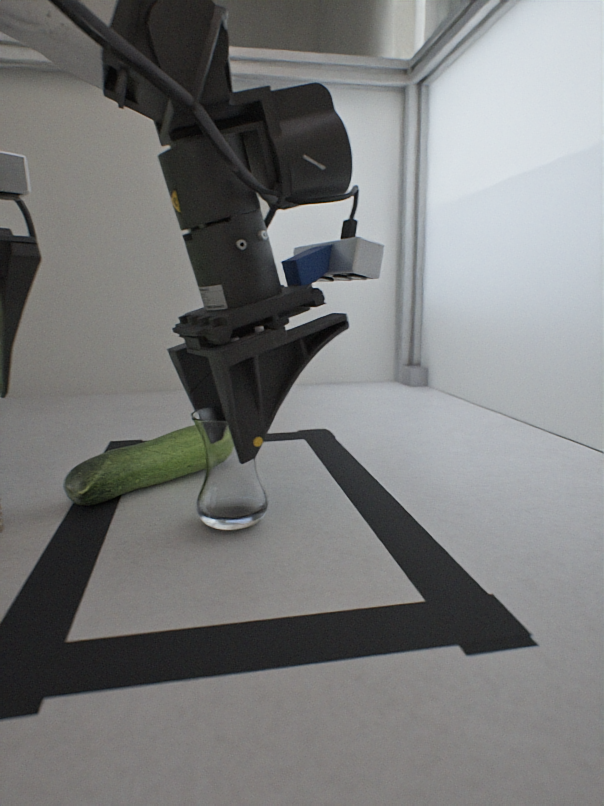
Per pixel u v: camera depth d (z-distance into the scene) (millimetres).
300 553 349
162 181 915
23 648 257
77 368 949
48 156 876
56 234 901
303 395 918
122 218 915
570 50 582
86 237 910
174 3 287
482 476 494
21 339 922
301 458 557
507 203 714
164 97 316
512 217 704
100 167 893
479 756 194
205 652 252
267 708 218
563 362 618
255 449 362
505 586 306
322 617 278
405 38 1240
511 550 350
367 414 762
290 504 433
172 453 475
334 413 771
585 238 574
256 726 208
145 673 238
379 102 956
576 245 588
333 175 351
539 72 636
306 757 194
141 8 288
